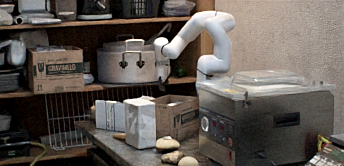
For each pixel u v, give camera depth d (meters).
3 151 3.784
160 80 3.589
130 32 4.417
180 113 3.282
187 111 3.338
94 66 4.352
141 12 3.992
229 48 3.186
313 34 3.174
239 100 2.659
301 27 3.265
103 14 3.900
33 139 4.224
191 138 3.342
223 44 3.165
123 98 4.212
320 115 2.824
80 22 3.808
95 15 3.875
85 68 4.241
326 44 3.082
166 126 3.261
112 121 3.533
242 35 3.829
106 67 3.982
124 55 3.894
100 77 4.044
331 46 3.047
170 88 4.582
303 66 3.275
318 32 3.134
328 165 2.311
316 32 3.150
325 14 3.071
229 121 2.707
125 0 3.937
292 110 2.764
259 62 3.673
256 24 3.671
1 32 3.923
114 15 4.114
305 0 3.213
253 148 2.714
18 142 3.796
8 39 3.700
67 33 4.252
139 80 3.955
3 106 4.153
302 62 3.280
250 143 2.706
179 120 3.279
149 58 3.968
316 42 3.156
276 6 3.464
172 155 2.898
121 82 3.951
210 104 2.864
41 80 3.684
